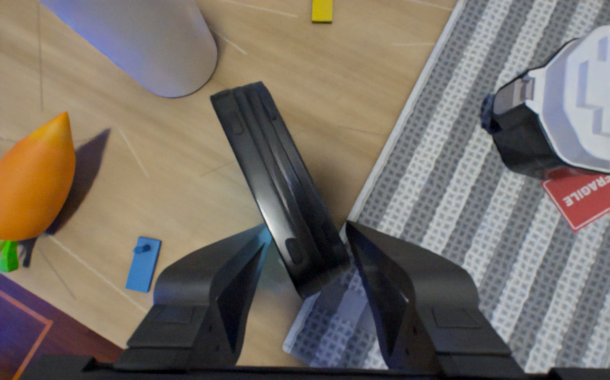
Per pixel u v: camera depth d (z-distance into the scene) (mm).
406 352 72
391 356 87
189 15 154
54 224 191
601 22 203
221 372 56
